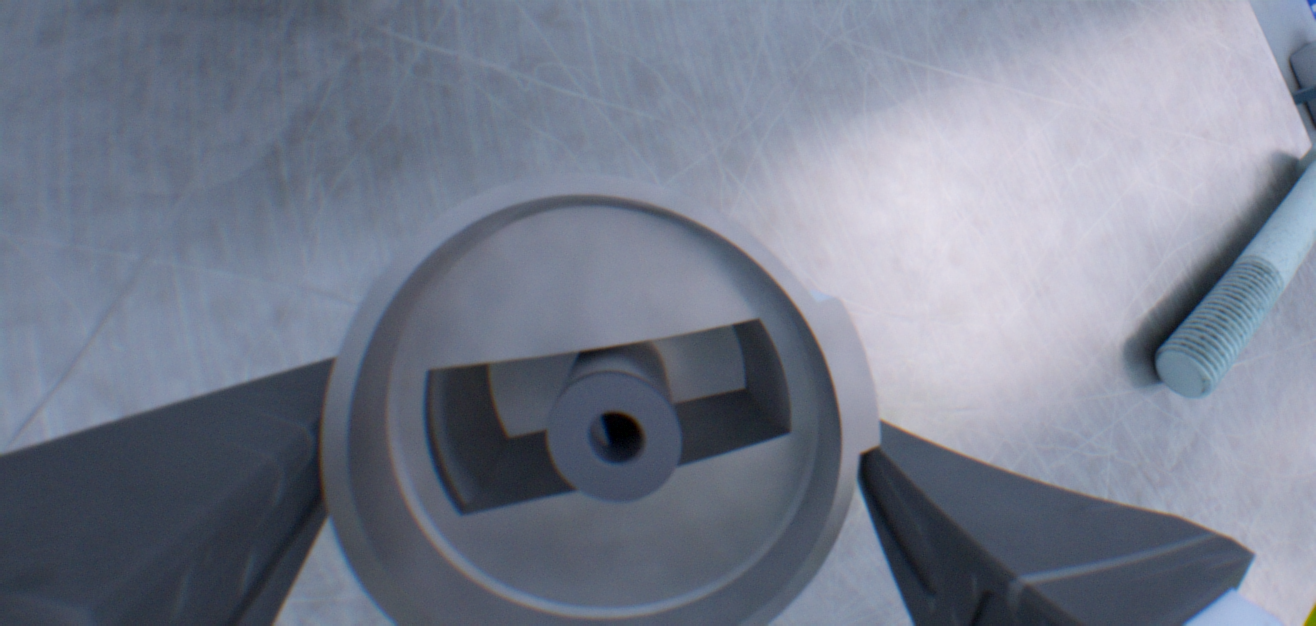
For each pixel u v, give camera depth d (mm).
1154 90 186
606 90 72
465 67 53
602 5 76
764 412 57
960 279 108
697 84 85
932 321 99
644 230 51
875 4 122
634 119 74
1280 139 240
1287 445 157
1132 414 121
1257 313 144
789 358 57
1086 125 156
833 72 108
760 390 60
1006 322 111
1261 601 113
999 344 107
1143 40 193
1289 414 165
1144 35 194
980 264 113
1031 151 138
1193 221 172
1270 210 210
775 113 95
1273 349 174
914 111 118
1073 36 167
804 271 86
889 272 98
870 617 57
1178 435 128
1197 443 131
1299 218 183
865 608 58
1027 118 141
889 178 107
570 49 69
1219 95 215
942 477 53
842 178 100
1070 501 52
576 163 64
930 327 98
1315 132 2093
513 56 60
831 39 110
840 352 55
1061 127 149
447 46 51
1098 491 103
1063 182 141
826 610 53
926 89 123
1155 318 142
